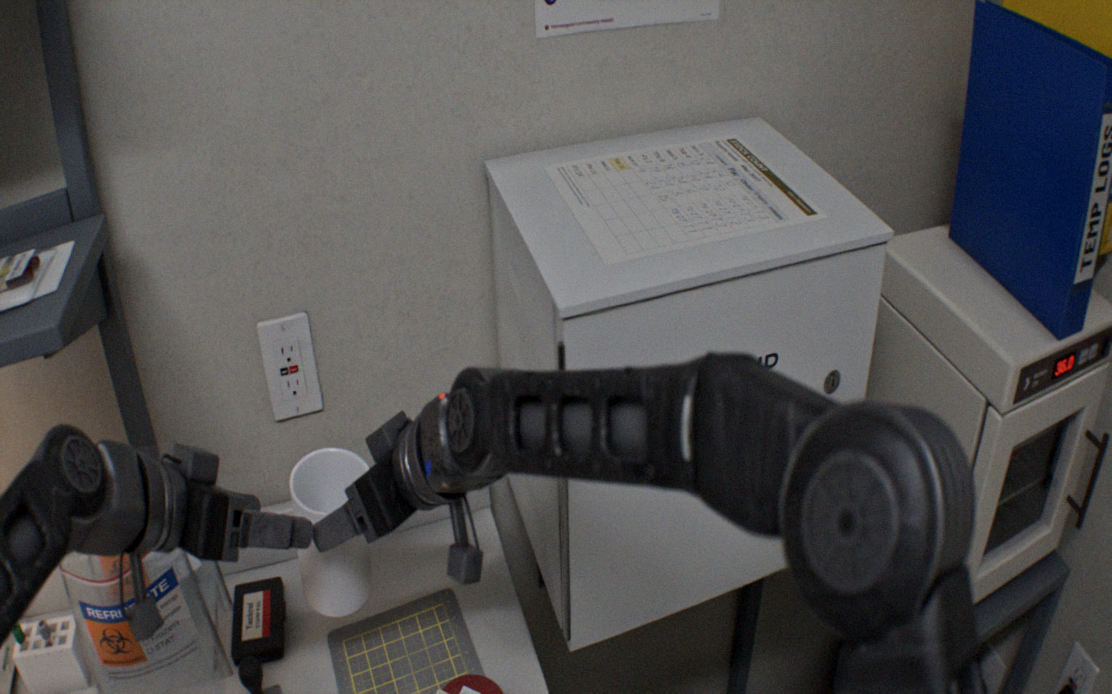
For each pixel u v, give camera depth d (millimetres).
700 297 755
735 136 995
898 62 1091
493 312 1037
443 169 941
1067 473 999
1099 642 1021
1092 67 734
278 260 915
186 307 896
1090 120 752
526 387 557
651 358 764
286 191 887
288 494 1041
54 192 740
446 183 949
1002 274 962
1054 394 896
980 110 962
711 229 807
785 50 1024
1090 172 765
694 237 795
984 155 969
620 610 890
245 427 983
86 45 739
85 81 753
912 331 1024
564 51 931
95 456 529
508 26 898
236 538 644
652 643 1403
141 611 574
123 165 805
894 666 332
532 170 926
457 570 669
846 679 351
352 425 1033
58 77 693
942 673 316
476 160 950
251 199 875
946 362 959
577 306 710
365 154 902
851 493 350
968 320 908
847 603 348
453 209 965
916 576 326
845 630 352
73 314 629
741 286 766
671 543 873
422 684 898
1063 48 778
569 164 935
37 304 614
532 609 1269
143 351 896
